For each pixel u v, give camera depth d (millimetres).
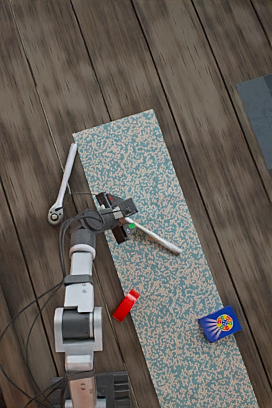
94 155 1156
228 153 1159
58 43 1202
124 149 1158
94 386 795
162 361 1081
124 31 1208
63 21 1212
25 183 1145
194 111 1175
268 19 1216
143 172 1150
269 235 1128
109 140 1162
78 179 1147
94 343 749
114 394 1026
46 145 1160
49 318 1095
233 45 1203
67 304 756
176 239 1123
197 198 1141
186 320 1094
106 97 1180
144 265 1114
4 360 1032
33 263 1115
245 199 1141
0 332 1041
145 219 1131
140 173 1149
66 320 744
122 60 1195
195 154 1158
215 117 1173
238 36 1207
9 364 1031
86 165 1152
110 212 933
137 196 1140
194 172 1151
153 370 1077
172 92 1183
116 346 1086
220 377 1072
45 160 1154
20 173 1149
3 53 1198
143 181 1146
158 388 1071
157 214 1133
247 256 1120
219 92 1183
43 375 1076
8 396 1020
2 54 1197
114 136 1163
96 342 749
